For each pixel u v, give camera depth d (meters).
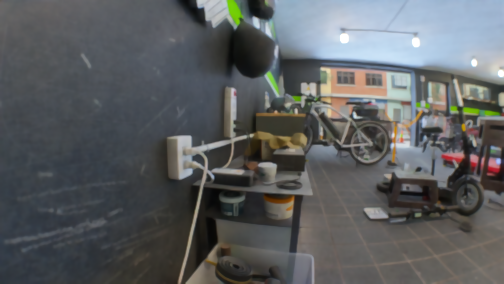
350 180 1.849
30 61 0.144
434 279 0.426
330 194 1.491
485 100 3.712
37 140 0.169
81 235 0.229
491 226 0.556
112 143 0.320
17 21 0.107
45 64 0.169
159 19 0.418
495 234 0.480
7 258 0.091
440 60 3.392
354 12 2.442
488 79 3.410
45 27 0.153
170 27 0.470
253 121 1.651
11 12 0.093
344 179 1.895
